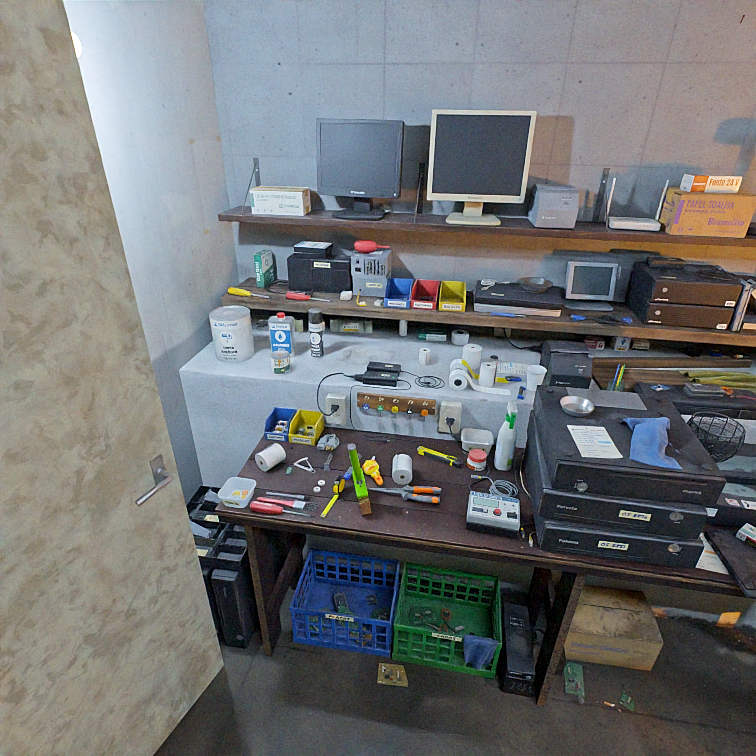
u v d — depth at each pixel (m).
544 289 1.971
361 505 1.464
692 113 1.748
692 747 1.675
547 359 1.832
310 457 1.735
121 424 1.209
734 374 1.862
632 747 1.672
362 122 1.826
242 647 1.953
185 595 1.583
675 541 1.287
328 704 1.778
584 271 1.995
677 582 1.331
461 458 1.742
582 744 1.677
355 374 1.846
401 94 1.873
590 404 1.487
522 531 1.430
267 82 1.932
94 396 1.125
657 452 1.275
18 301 0.935
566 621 1.545
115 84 1.434
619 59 1.710
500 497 1.477
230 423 1.996
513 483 1.628
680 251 1.971
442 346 2.138
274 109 1.974
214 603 1.872
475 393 1.782
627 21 1.658
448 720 1.737
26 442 1.010
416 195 2.039
